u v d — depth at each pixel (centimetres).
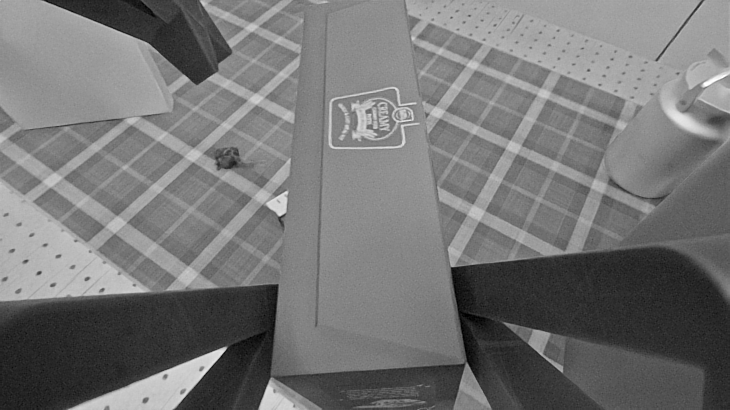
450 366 7.4
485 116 60.2
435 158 55.8
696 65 43.9
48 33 45.9
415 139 10.5
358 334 7.8
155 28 10.4
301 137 11.1
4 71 48.7
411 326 7.8
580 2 77.3
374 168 10.1
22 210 50.0
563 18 81.0
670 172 48.0
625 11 74.3
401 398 10.0
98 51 48.8
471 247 48.6
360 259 8.7
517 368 7.1
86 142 55.8
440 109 60.8
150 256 47.0
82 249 47.4
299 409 39.1
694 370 22.4
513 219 50.9
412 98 11.4
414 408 11.5
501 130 58.8
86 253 47.2
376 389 8.9
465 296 8.2
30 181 52.2
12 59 47.6
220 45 11.0
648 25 74.0
